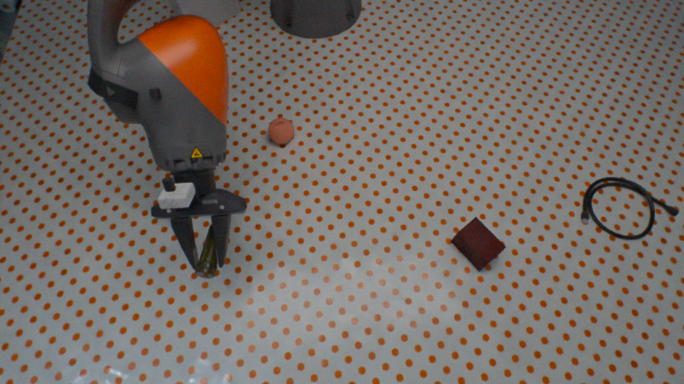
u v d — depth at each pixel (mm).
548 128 848
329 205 762
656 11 1020
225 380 624
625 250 727
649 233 743
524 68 924
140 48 459
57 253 713
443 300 684
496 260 716
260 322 664
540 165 807
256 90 886
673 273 708
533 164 807
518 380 628
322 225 743
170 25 470
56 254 712
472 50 948
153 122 488
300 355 642
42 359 633
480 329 663
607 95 891
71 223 739
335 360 639
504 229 743
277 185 780
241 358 639
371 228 741
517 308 679
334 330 660
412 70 917
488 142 830
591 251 726
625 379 630
